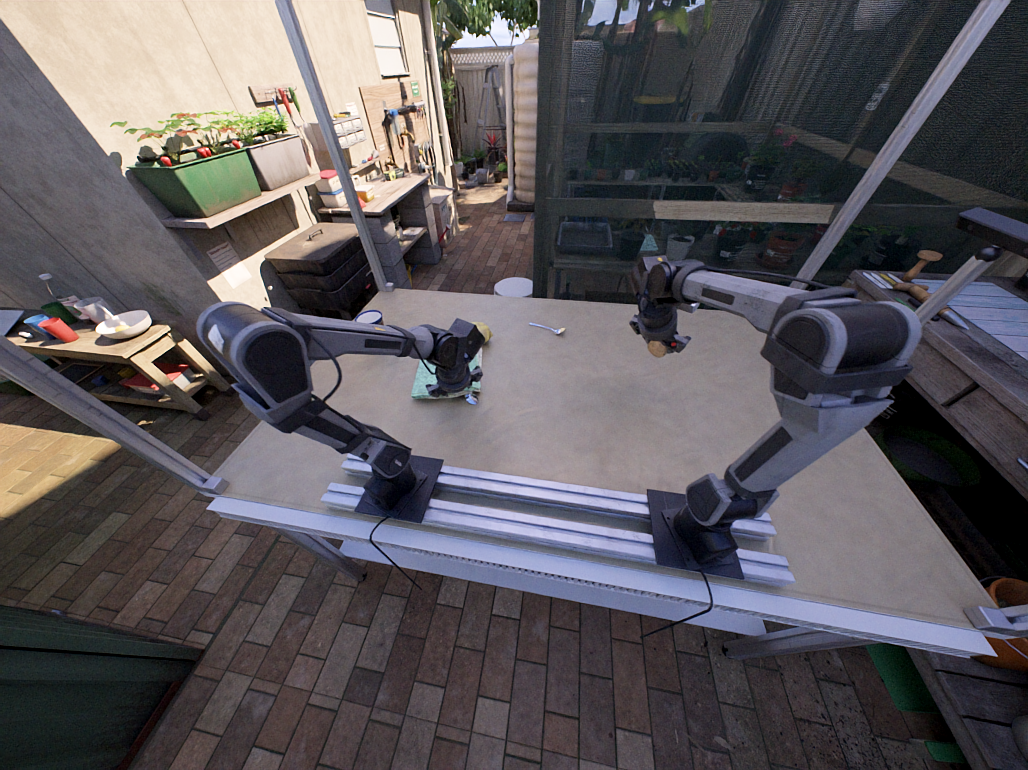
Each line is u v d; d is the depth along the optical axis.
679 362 0.945
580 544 0.560
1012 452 0.814
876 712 1.026
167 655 1.046
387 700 1.074
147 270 1.655
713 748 0.983
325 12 2.214
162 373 1.714
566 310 1.157
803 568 0.560
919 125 0.710
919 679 1.076
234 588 1.318
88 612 1.273
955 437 1.421
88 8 1.166
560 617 1.222
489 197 5.068
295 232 2.150
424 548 0.602
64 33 1.118
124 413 2.019
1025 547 1.102
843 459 0.708
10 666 0.740
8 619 0.940
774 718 1.023
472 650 1.162
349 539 0.655
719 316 1.107
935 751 0.927
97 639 0.872
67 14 1.121
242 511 0.661
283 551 1.415
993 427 0.854
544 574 0.587
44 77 1.092
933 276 1.241
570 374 0.921
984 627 0.487
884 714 1.022
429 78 3.809
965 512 1.220
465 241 3.837
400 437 0.780
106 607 1.283
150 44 1.342
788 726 1.010
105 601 1.297
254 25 1.752
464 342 0.571
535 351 0.998
